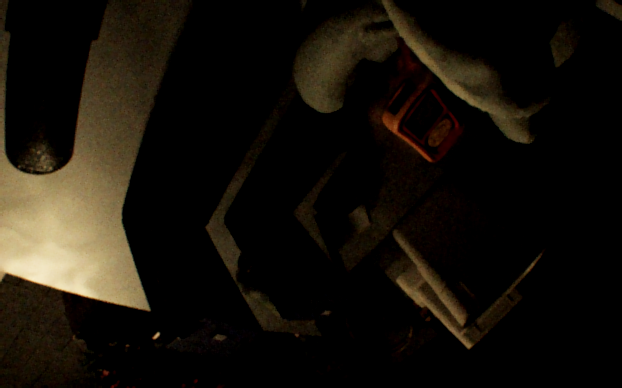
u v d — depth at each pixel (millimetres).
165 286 241
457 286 541
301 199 431
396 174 524
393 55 243
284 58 288
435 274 571
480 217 564
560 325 3723
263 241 336
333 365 1215
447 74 117
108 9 185
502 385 3822
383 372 586
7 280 798
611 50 1170
